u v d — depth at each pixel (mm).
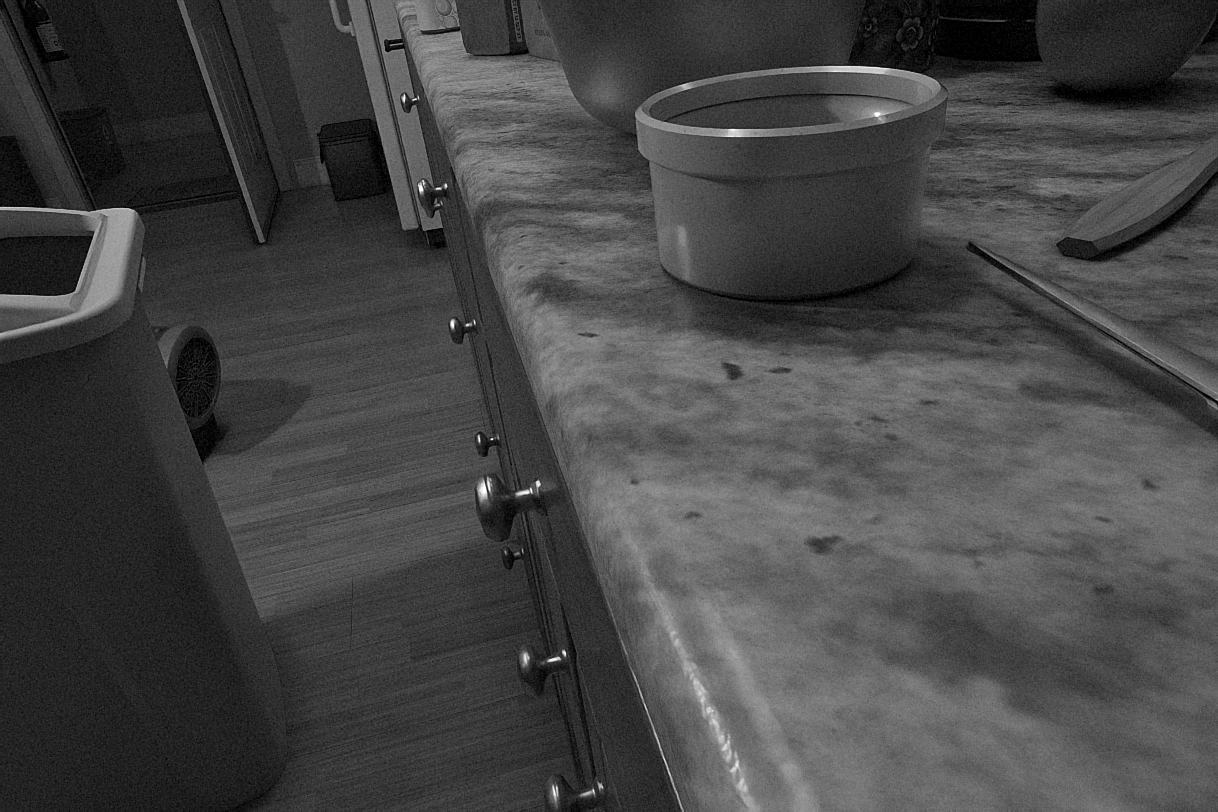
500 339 468
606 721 310
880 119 206
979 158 333
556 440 212
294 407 2134
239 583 1191
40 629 905
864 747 110
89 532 875
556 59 680
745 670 123
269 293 2871
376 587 1507
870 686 119
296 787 1163
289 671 1352
